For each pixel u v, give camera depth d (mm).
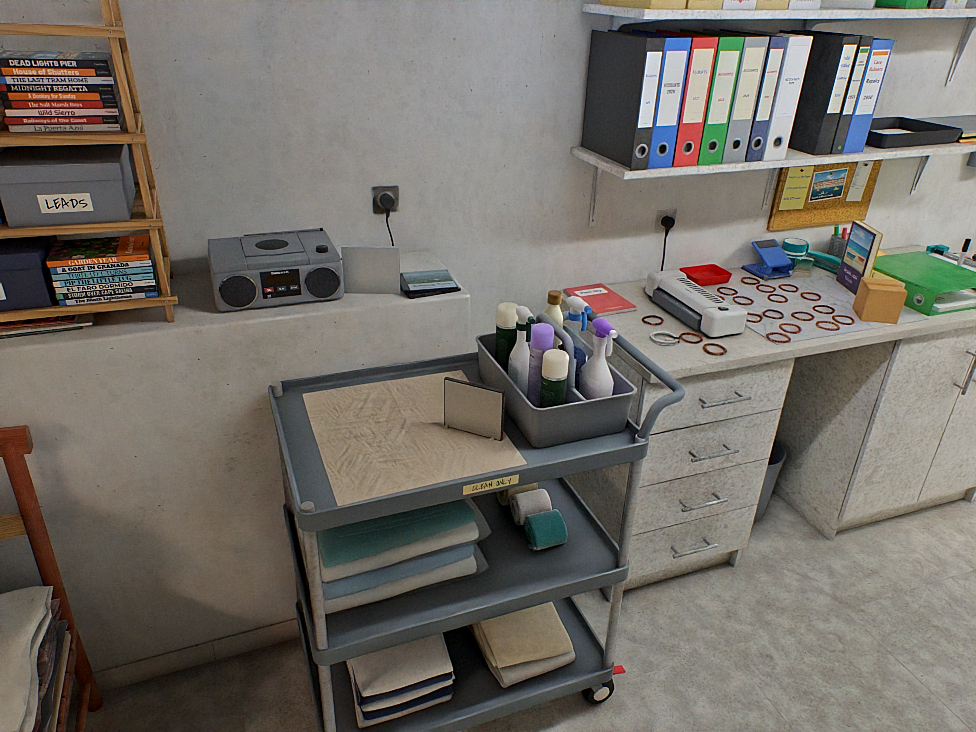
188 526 1891
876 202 2754
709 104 1944
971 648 2253
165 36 1701
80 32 1370
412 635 1588
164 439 1759
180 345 1670
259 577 2048
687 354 2020
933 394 2438
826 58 2083
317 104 1883
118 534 1830
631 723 1979
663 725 1977
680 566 2448
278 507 1966
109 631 1949
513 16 1963
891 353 2291
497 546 1839
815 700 2066
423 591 1698
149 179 1787
